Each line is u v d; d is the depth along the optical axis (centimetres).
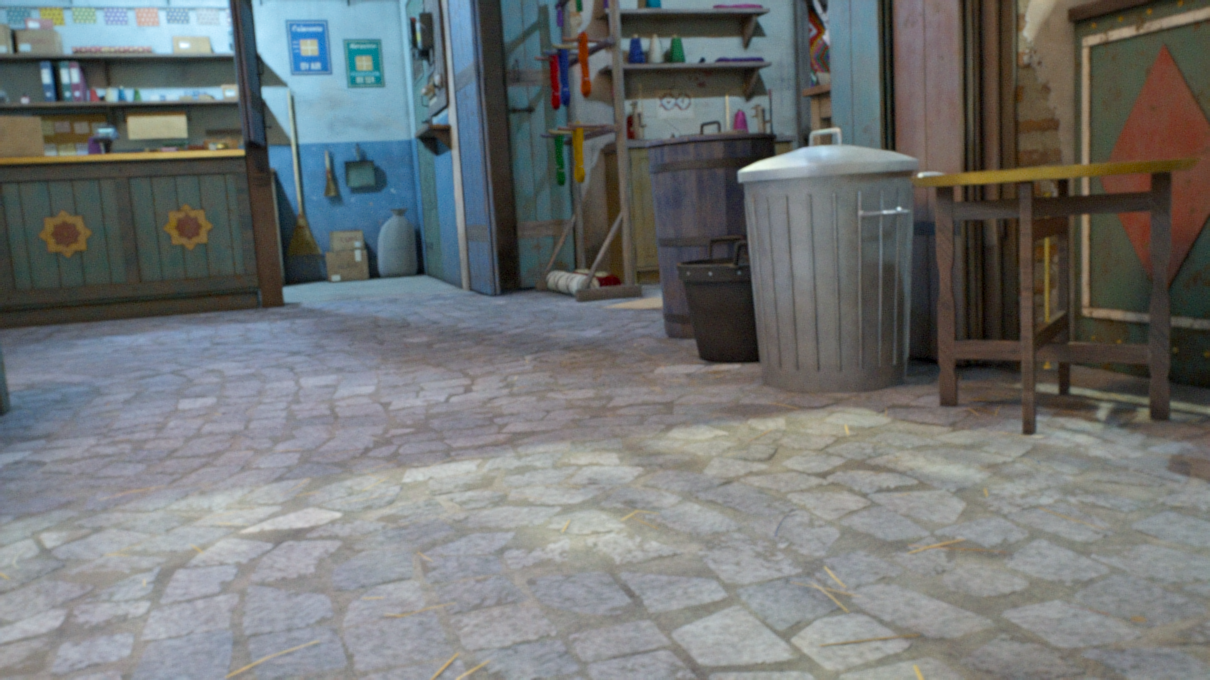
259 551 138.4
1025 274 173.6
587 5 570.8
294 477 178.5
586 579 120.5
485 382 266.6
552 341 340.4
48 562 139.9
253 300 552.3
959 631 100.6
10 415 260.3
